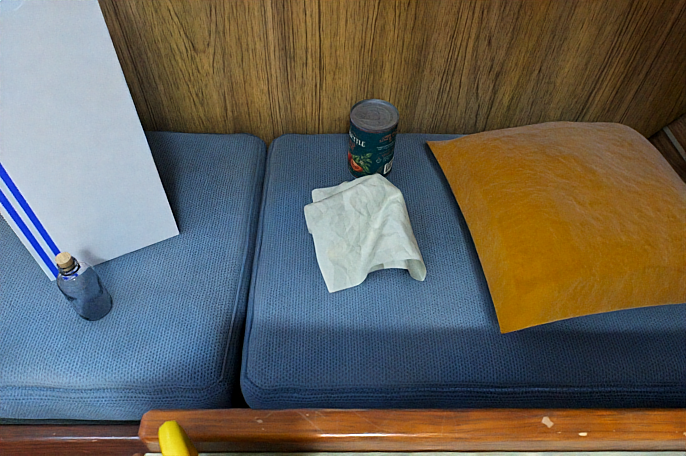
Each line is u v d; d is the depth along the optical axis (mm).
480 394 564
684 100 811
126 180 566
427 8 689
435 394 564
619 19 704
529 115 831
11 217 528
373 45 731
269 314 601
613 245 551
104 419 593
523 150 635
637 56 749
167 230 652
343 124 841
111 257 637
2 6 487
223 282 630
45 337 571
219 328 591
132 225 616
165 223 641
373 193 619
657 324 599
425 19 701
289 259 649
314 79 774
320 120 834
